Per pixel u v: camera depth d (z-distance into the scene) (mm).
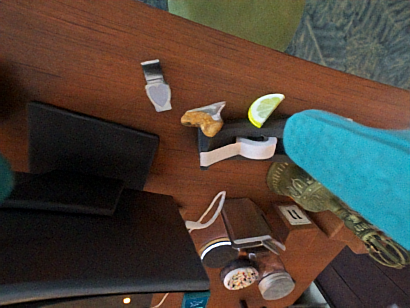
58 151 230
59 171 231
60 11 177
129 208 198
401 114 324
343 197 52
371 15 1102
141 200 230
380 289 1644
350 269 1853
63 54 193
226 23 407
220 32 210
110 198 191
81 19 182
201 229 378
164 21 195
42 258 107
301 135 66
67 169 244
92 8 180
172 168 289
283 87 257
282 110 275
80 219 153
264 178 340
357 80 275
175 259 135
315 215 385
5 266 98
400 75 1340
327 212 364
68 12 179
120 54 202
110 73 209
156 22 194
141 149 250
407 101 312
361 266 1774
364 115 310
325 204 270
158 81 221
